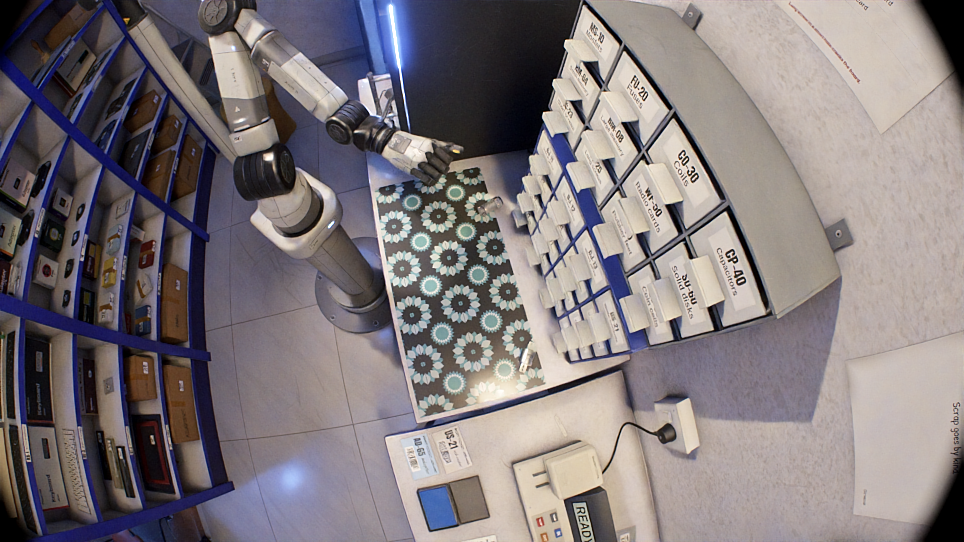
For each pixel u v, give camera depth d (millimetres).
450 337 707
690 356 499
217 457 1227
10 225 375
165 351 1082
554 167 547
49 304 591
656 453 638
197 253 1518
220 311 1504
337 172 1786
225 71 475
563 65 414
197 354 1315
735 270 229
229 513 1171
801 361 271
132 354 1006
